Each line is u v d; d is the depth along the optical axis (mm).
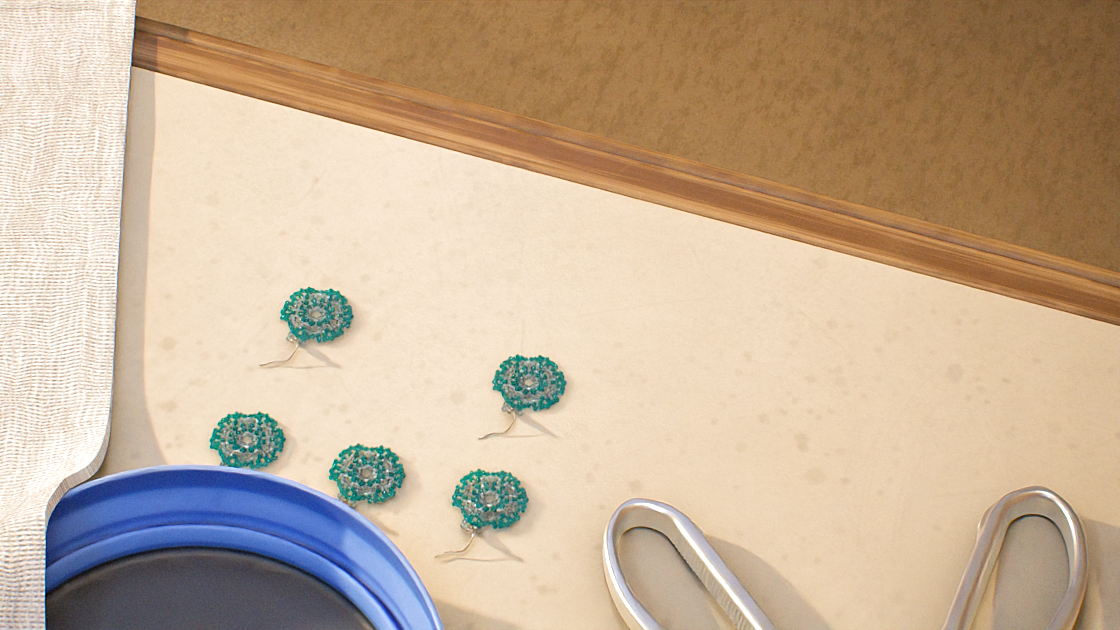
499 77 2343
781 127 2323
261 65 1287
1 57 1277
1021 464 1171
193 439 1161
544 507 1148
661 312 1211
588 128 2313
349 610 1111
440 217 1237
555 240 1232
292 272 1215
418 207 1240
